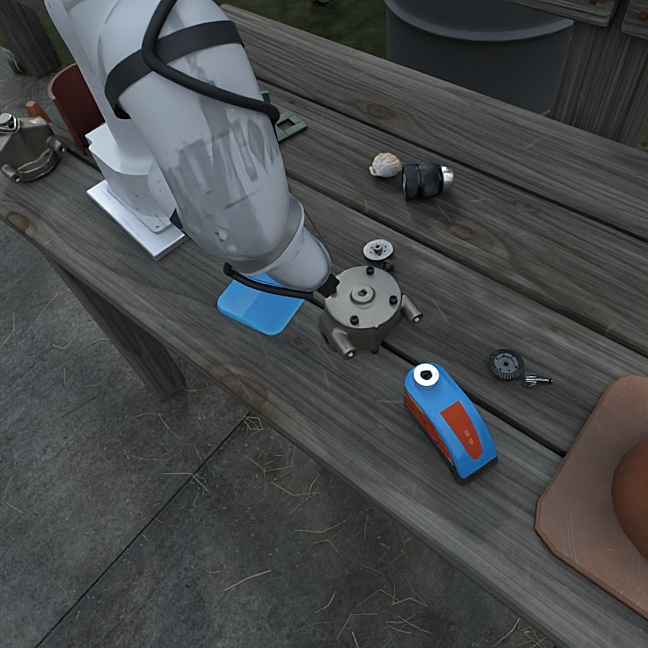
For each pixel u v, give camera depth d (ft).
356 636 3.293
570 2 2.266
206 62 1.031
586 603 1.489
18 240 5.422
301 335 2.046
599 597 1.493
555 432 1.749
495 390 1.847
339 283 1.828
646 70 2.343
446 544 1.605
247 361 2.010
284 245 1.458
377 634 3.288
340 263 2.210
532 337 1.940
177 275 2.266
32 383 4.504
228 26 1.066
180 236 2.328
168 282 2.251
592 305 1.984
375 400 1.874
